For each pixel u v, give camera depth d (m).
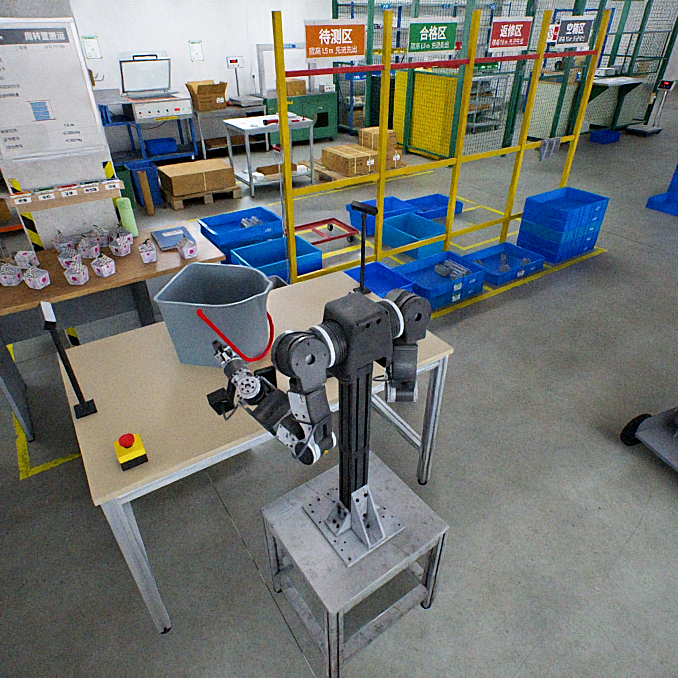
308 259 3.507
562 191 4.332
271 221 4.109
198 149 7.164
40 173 2.360
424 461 2.079
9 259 2.429
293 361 0.971
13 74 2.118
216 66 7.185
